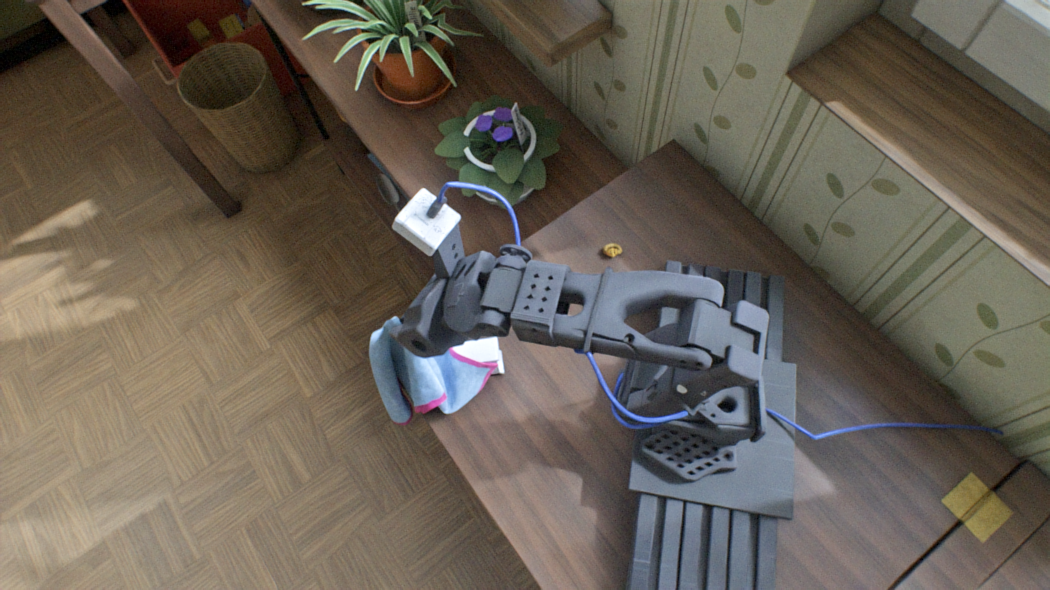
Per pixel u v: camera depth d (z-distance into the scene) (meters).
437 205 0.483
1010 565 0.623
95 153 1.845
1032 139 0.591
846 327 0.728
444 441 0.698
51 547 1.409
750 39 0.650
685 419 0.589
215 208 1.748
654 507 0.622
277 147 1.723
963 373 0.674
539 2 0.830
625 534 0.651
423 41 0.953
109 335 1.609
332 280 1.641
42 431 1.517
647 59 0.815
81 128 1.885
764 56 0.647
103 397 1.544
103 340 1.605
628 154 1.001
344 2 0.976
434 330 0.515
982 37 0.566
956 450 0.668
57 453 1.494
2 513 1.445
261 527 1.404
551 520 0.660
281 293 1.633
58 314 1.641
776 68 0.643
